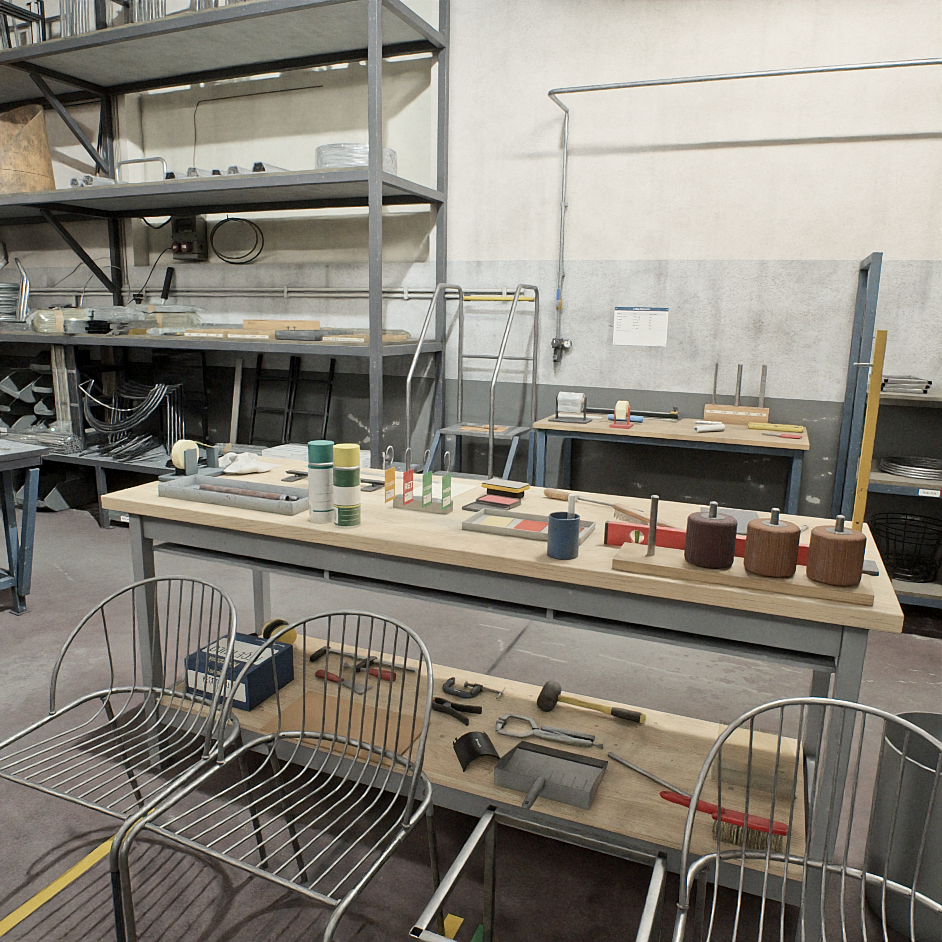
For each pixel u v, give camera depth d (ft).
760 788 6.063
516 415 14.691
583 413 13.718
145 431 18.573
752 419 12.607
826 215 11.978
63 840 6.397
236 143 16.575
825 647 4.781
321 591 12.366
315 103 15.646
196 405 16.523
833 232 11.985
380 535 5.787
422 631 10.900
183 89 16.858
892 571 11.356
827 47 11.524
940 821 5.226
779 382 12.726
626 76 12.752
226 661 5.307
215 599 11.916
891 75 11.267
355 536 5.803
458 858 4.409
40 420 17.358
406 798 7.120
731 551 4.931
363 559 6.045
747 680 9.583
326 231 16.107
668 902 5.878
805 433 11.883
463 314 14.727
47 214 15.930
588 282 13.668
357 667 7.892
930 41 10.988
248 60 15.026
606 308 13.630
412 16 12.405
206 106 16.702
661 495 13.876
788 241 12.267
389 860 6.293
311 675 7.837
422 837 6.586
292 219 16.378
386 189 13.893
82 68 15.538
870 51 11.312
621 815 5.713
